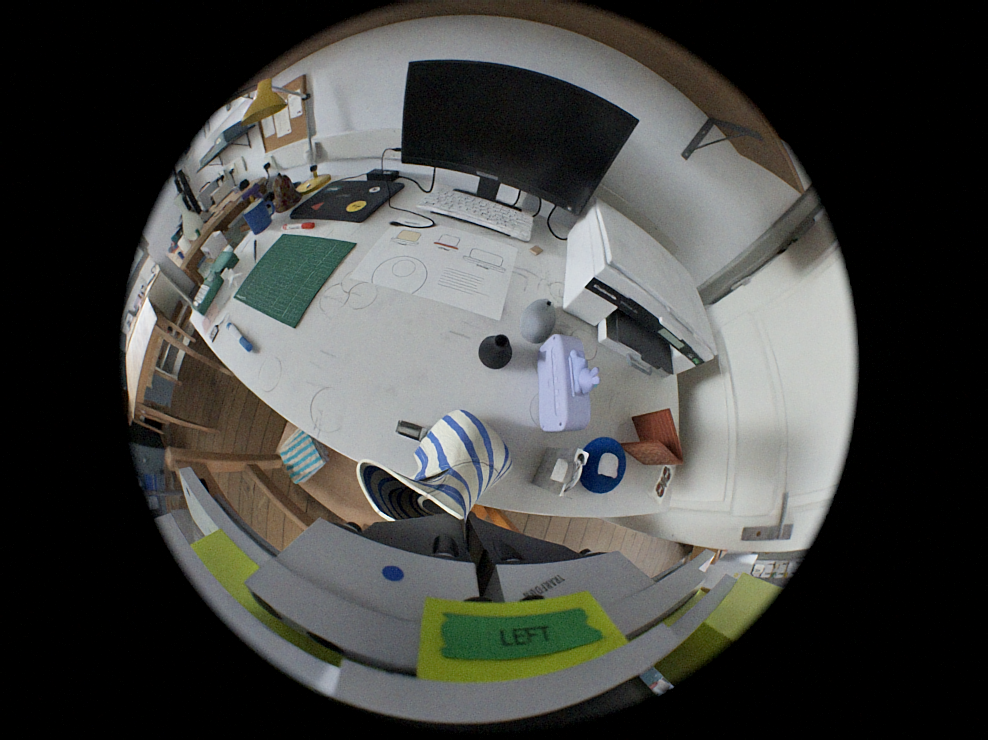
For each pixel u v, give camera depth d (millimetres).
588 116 170
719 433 384
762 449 195
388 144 361
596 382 216
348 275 315
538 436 299
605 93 142
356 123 273
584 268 335
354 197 376
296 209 327
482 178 395
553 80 118
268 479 260
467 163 334
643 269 281
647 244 345
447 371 301
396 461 243
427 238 383
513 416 301
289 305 264
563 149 255
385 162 434
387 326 302
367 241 351
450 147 298
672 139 162
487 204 441
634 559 860
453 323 330
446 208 396
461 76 132
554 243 476
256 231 274
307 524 244
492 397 304
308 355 254
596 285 304
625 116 137
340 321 285
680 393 615
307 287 284
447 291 347
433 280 349
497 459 214
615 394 359
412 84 141
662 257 351
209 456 119
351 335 283
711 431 421
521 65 128
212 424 501
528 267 416
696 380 548
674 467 340
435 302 335
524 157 296
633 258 284
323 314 281
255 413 683
